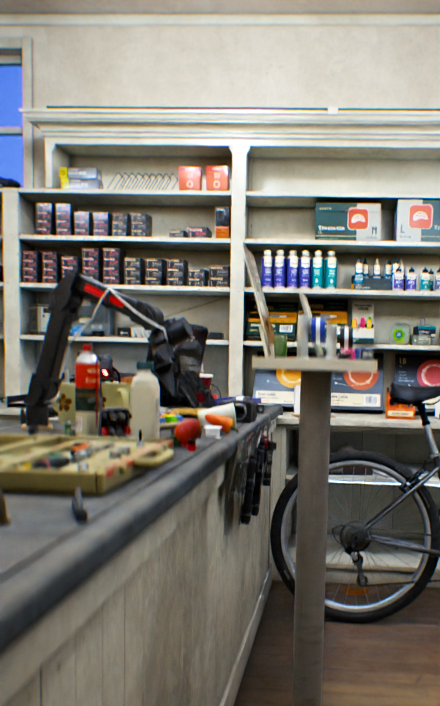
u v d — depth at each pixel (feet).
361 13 11.767
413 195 11.206
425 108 11.948
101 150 11.960
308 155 11.917
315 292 11.447
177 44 12.097
